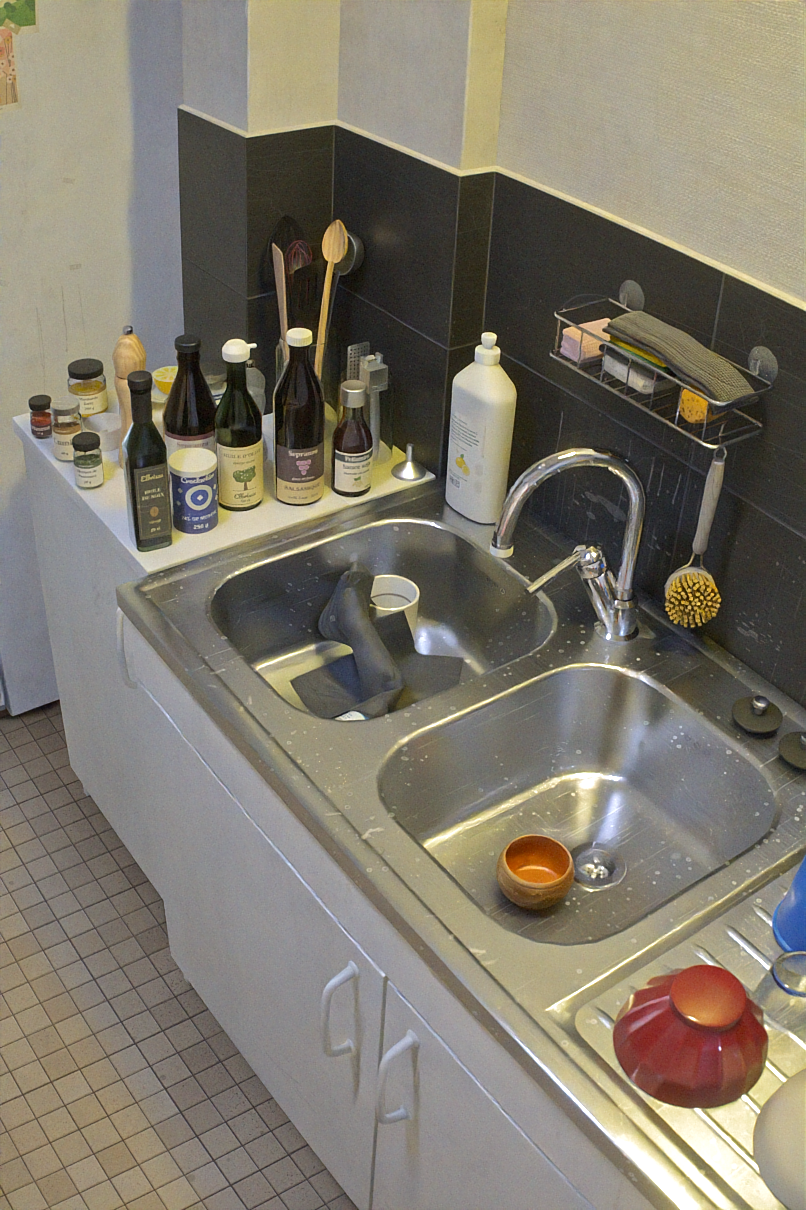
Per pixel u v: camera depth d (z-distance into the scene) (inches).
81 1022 78.97
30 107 76.95
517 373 67.42
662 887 55.75
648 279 56.95
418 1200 57.10
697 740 56.58
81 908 87.14
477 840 57.90
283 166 69.56
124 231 85.95
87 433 69.25
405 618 66.54
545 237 61.94
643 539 63.11
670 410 58.57
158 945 84.82
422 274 67.70
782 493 54.24
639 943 45.44
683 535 60.53
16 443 89.55
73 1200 68.02
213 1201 68.77
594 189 58.42
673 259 55.20
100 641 76.56
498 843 57.80
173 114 83.32
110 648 75.20
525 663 59.00
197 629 60.13
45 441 74.37
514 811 59.49
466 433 66.34
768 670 58.33
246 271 71.90
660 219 55.54
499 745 58.45
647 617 62.33
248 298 72.96
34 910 86.60
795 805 51.62
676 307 56.05
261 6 63.72
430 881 47.77
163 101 82.34
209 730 59.16
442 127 62.67
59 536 77.18
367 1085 57.33
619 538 64.66
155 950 84.44
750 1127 38.96
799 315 50.23
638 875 56.36
